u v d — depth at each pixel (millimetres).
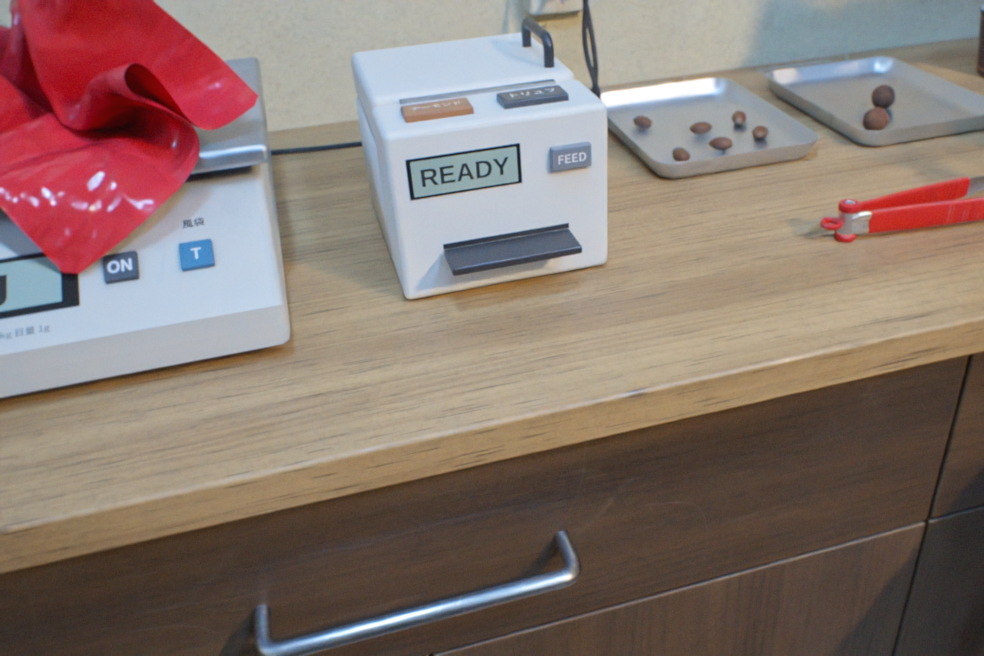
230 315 550
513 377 549
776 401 580
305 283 660
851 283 627
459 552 568
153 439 514
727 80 954
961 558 734
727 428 580
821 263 652
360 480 506
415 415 522
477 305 623
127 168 559
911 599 744
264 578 533
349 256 693
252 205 589
